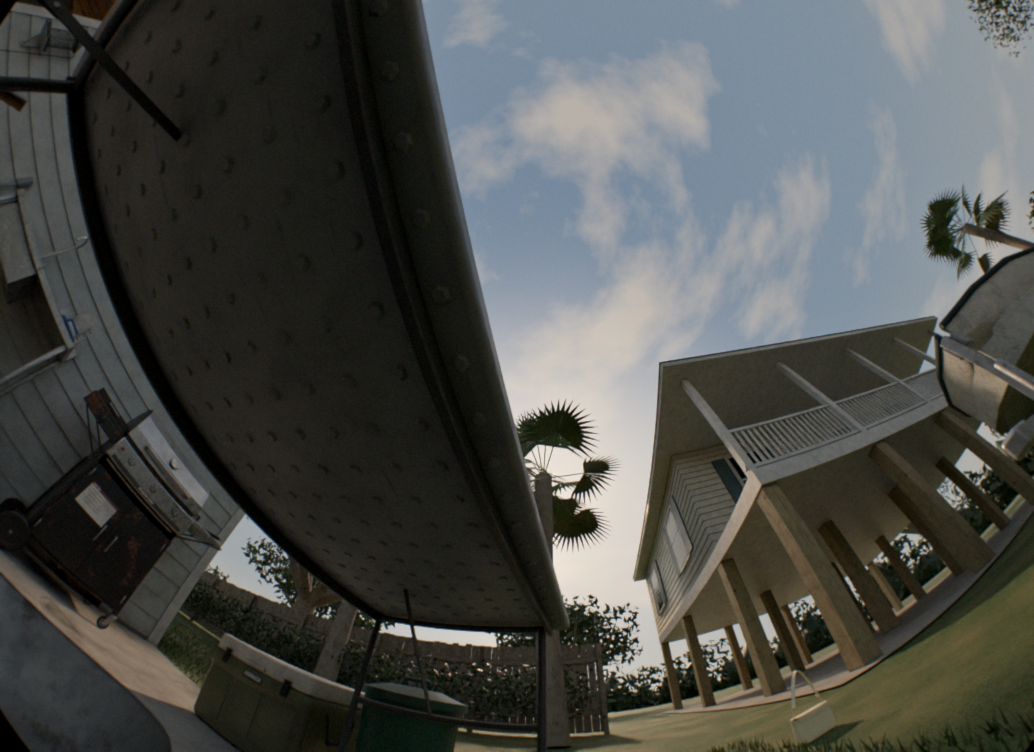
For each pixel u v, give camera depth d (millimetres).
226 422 378
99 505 527
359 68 155
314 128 193
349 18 127
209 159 190
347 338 299
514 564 462
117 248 218
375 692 580
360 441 371
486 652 4367
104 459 642
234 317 285
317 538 537
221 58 133
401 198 232
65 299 564
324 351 307
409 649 4439
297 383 330
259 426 374
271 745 324
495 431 352
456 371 315
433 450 371
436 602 667
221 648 578
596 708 3153
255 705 426
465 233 264
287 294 273
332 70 167
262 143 193
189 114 156
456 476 394
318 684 567
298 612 4989
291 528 532
